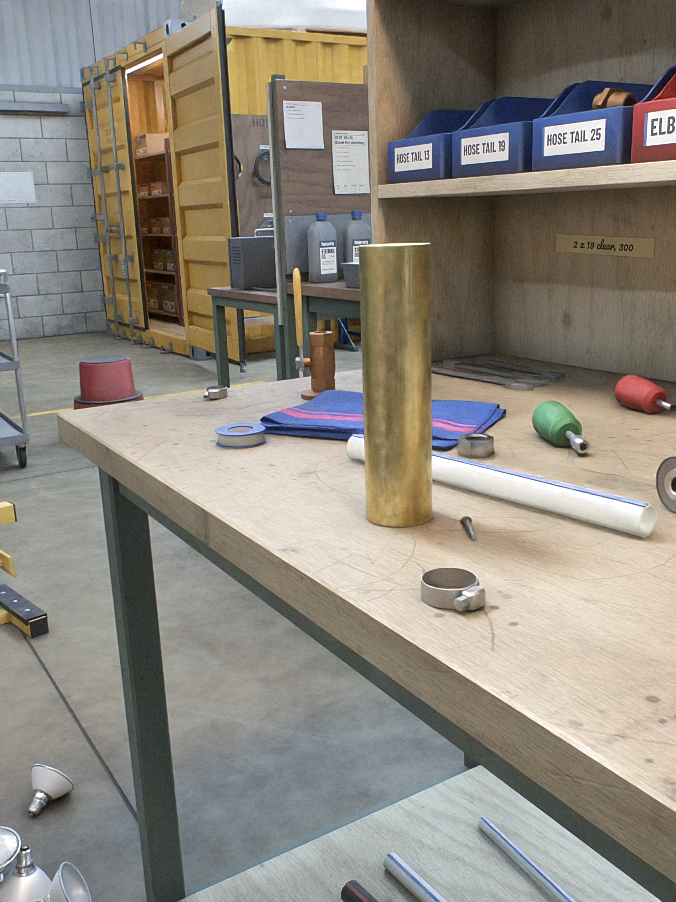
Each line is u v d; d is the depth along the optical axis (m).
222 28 5.617
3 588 2.681
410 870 1.240
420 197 1.263
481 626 0.482
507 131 1.003
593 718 0.392
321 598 0.553
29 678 2.254
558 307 1.266
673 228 1.081
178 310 8.397
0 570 2.970
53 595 2.754
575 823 0.452
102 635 2.475
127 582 1.092
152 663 1.134
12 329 4.028
